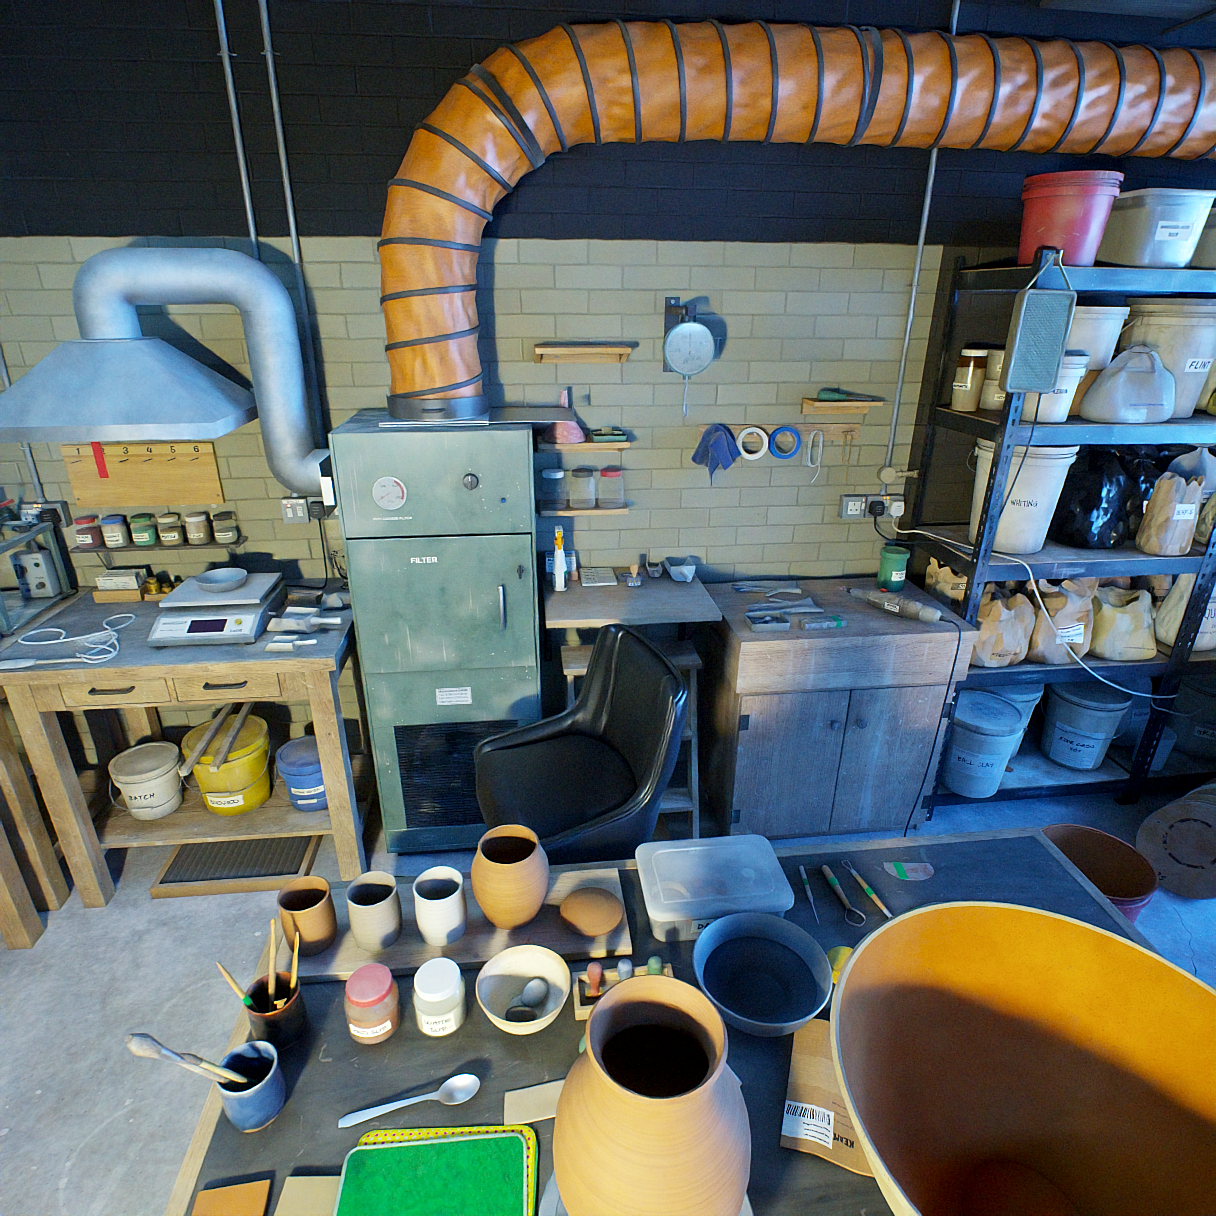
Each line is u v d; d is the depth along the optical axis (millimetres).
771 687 2380
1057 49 1970
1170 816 2531
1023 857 1516
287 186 2159
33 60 1992
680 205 2320
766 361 2541
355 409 2449
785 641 2305
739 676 2349
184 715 2812
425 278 1980
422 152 1892
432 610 2211
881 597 2498
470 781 2485
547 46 1840
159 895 2403
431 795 2550
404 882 1446
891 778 2601
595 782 1737
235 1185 936
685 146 2257
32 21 1958
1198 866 2418
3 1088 1815
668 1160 653
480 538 2141
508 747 1917
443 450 2044
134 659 2051
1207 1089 875
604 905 1338
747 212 2350
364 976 1139
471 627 2247
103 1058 1894
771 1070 1093
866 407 2626
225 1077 984
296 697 2160
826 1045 1117
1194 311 2226
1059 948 1005
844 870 1482
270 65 2039
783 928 1246
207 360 2339
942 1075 988
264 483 2509
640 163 2262
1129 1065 943
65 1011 2019
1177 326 2266
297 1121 1020
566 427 2412
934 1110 963
